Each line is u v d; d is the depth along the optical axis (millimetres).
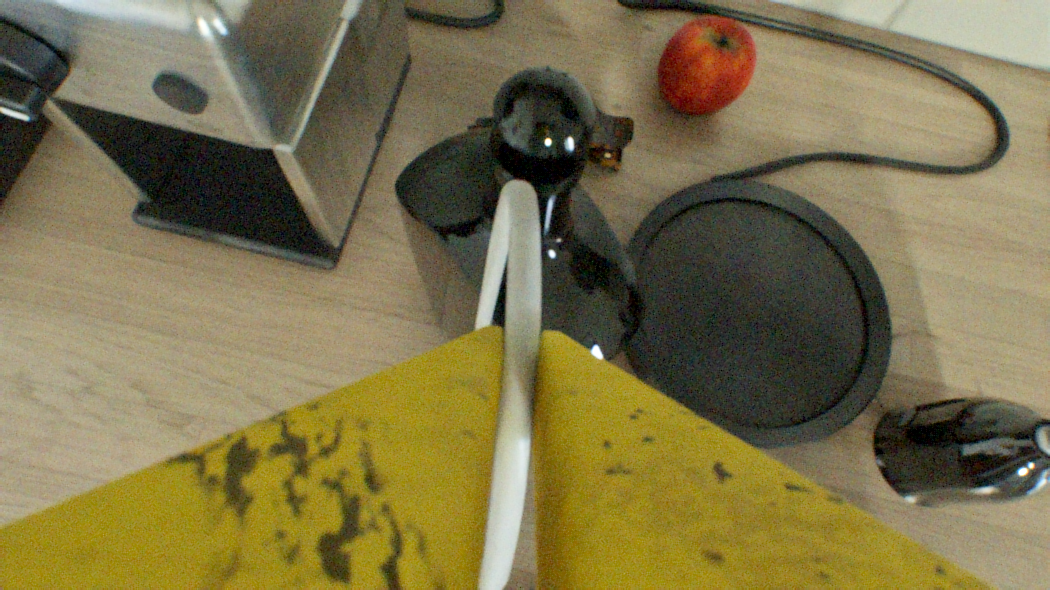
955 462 321
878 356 381
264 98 230
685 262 392
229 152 377
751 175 435
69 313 349
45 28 206
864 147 465
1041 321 429
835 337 387
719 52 401
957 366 408
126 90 232
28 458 320
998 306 429
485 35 457
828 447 377
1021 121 494
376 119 377
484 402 64
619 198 422
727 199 417
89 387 336
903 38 511
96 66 221
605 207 418
